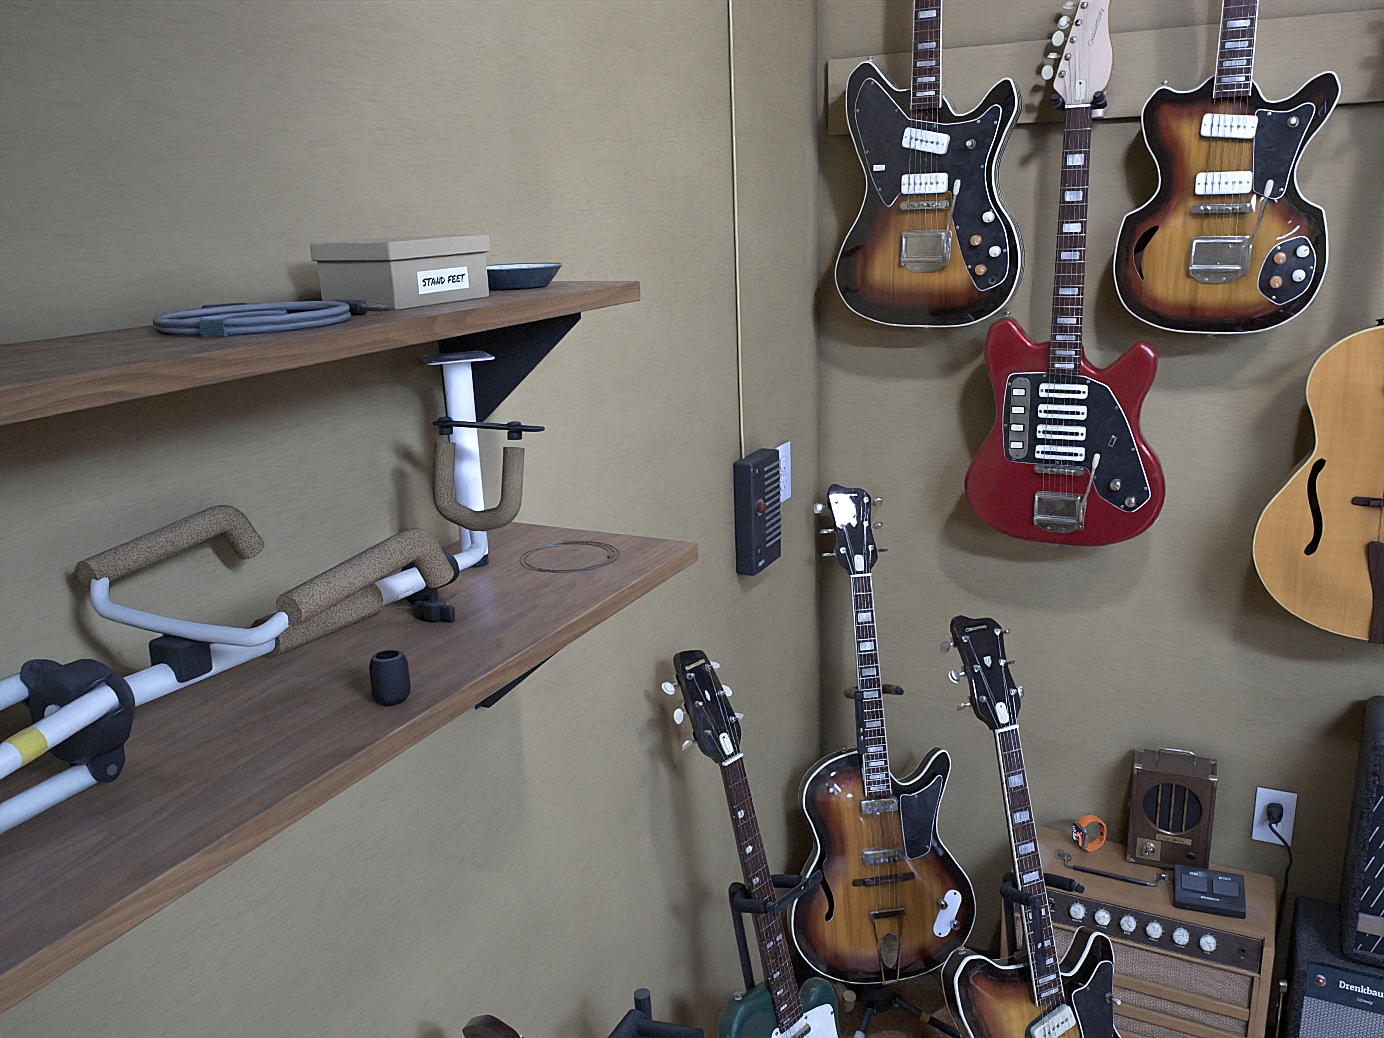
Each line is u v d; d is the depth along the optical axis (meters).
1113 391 2.007
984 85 2.093
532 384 1.476
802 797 2.333
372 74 1.171
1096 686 2.317
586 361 1.587
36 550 0.894
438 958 1.409
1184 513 2.151
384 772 1.287
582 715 1.666
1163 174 1.897
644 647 1.819
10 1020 0.911
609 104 1.579
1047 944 1.857
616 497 1.696
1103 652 2.292
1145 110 1.886
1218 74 1.809
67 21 0.877
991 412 2.266
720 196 1.914
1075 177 1.935
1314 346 1.981
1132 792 2.230
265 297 1.074
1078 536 2.101
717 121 1.878
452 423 1.143
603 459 1.652
